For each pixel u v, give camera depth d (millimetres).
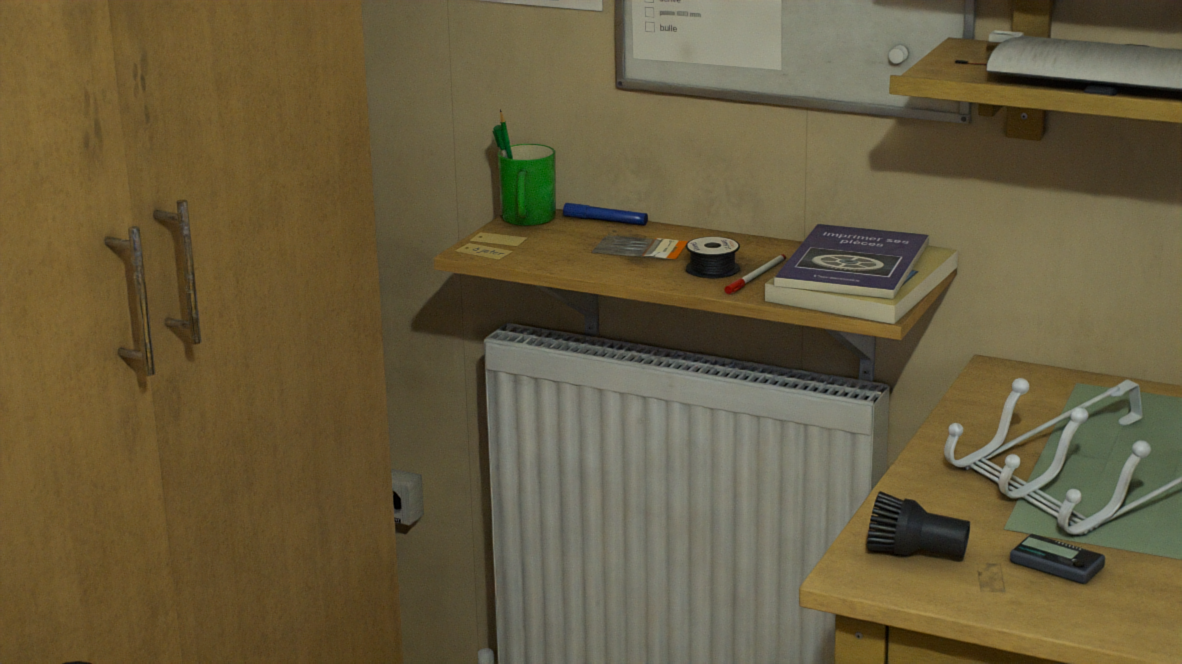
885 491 2229
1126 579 2034
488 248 2647
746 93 2598
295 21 2394
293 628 2594
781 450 2660
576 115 2736
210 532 2388
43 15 1979
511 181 2707
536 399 2805
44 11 1979
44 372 2060
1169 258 2445
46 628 2125
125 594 2241
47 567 2112
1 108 1945
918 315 2426
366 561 2743
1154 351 2495
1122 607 1982
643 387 2713
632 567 2829
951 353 2616
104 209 2108
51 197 2030
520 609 2952
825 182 2609
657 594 2827
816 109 2578
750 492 2703
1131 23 2365
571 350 2763
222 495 2399
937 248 2544
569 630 2919
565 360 2753
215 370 2348
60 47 2008
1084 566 2029
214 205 2298
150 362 2149
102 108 2080
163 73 2176
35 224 2014
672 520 2771
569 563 2875
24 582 2082
